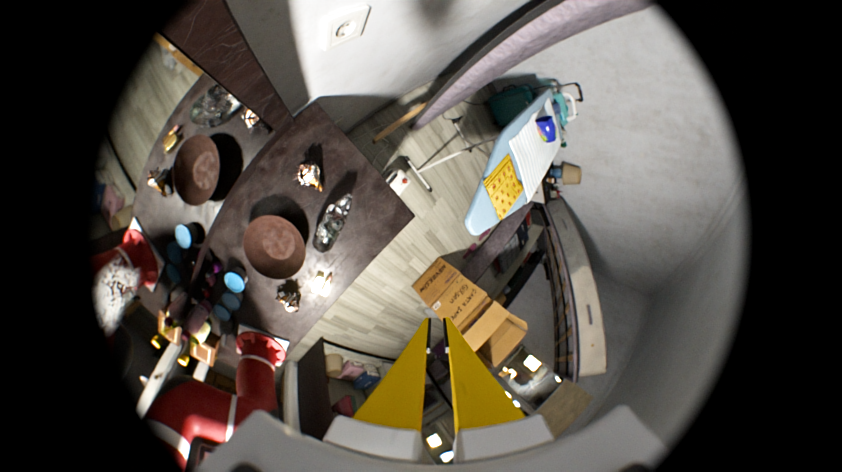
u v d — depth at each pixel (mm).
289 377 1022
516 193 608
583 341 713
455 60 753
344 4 76
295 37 87
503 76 1102
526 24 177
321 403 755
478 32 371
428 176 1378
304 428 601
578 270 1057
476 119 1407
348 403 935
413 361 62
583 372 578
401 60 399
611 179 959
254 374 239
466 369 54
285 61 117
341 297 1337
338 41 146
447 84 601
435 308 1340
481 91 1317
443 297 1367
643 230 824
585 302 870
